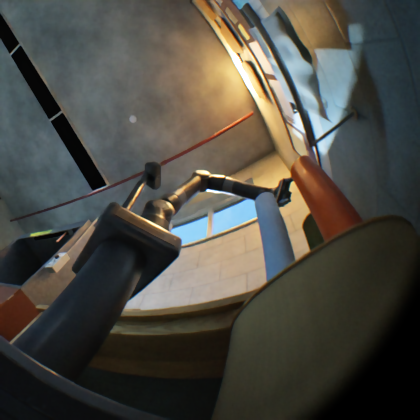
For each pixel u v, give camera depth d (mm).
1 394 113
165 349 576
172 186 2629
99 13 2702
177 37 2244
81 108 3164
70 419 88
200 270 1212
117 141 2963
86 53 2939
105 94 2920
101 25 2729
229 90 2024
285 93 545
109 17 2643
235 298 414
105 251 541
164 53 2378
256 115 1872
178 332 459
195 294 1019
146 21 2401
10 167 4290
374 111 140
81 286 429
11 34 3474
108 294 400
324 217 175
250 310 157
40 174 3881
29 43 3417
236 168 2100
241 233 1234
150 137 2693
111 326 347
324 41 274
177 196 831
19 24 3446
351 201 273
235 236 1260
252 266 870
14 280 2184
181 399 327
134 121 2736
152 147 2702
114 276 448
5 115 4047
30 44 3411
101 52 2820
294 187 1102
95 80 2956
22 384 130
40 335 301
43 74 3397
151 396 426
